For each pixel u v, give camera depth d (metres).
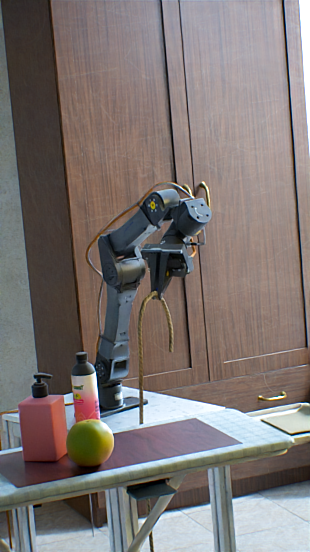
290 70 5.686
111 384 4.076
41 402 3.467
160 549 5.416
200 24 5.545
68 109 5.405
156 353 5.657
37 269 5.891
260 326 5.792
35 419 3.470
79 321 5.541
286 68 5.688
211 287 5.691
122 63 5.461
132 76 5.481
